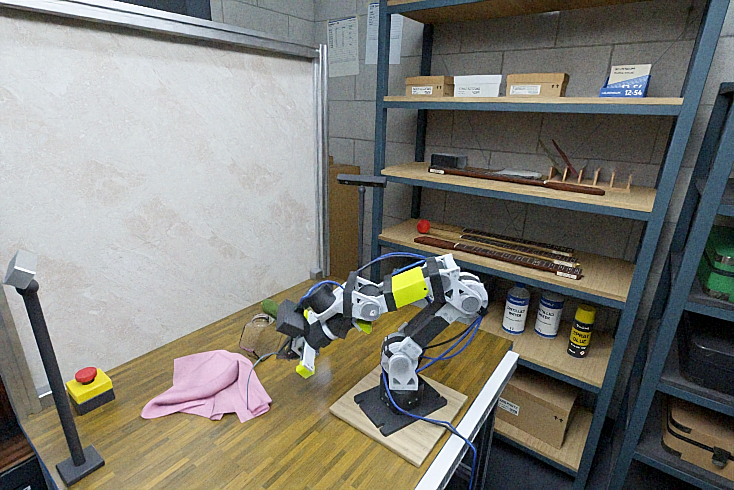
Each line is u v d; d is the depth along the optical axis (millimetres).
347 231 2195
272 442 776
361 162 2208
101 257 902
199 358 1002
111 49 828
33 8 690
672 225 1427
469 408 886
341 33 2067
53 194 802
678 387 1136
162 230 1004
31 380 810
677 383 1135
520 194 1330
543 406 1538
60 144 793
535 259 1444
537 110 1232
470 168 1764
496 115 1700
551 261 1482
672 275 1197
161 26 861
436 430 802
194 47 967
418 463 726
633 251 1522
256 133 1171
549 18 1491
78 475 685
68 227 836
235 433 795
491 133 1733
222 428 807
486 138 1751
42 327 609
